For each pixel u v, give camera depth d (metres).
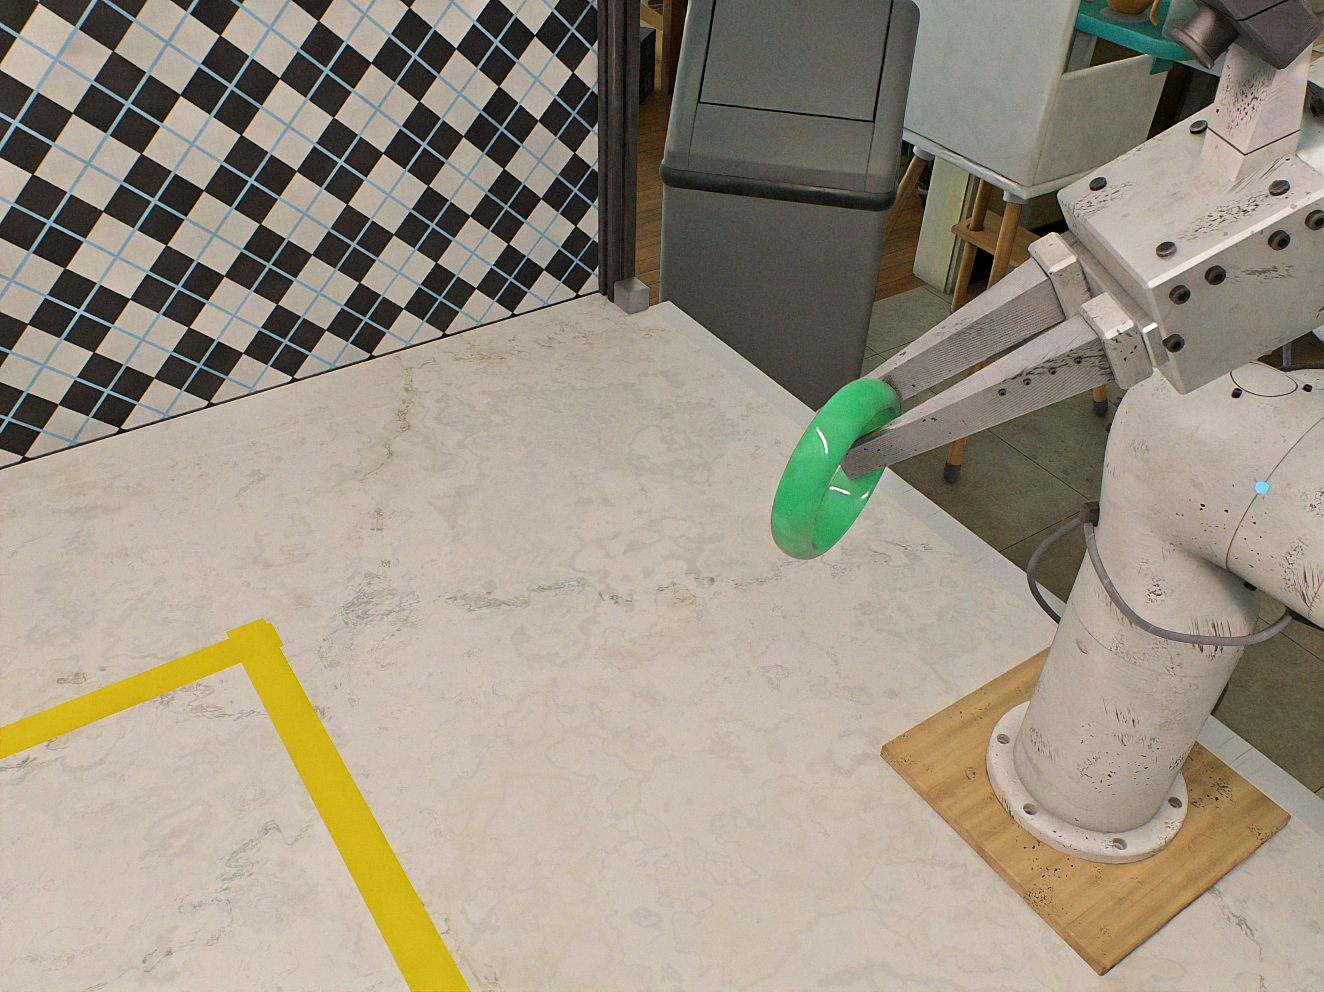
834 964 0.641
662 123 3.482
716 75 1.670
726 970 0.635
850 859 0.694
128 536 0.895
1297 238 0.356
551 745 0.752
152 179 0.894
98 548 0.883
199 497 0.935
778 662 0.818
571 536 0.915
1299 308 0.374
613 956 0.639
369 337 1.090
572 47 1.044
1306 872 0.699
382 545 0.898
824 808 0.722
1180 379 0.386
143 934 0.639
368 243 1.034
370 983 0.622
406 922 0.650
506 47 1.006
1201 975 0.644
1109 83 1.810
